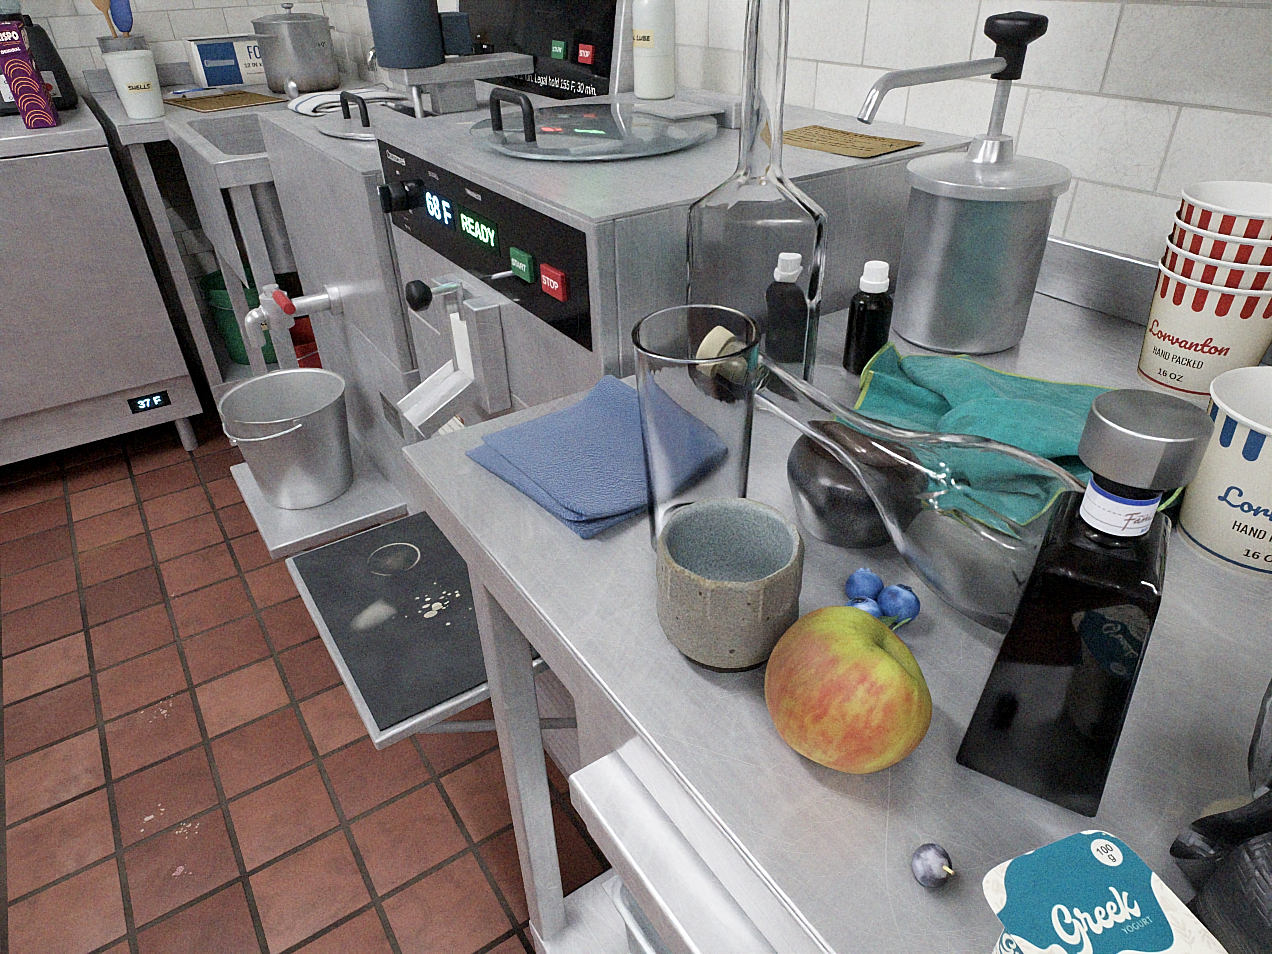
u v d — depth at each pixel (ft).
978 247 2.326
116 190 6.549
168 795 4.737
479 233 2.904
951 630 1.526
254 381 5.116
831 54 3.416
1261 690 1.389
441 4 6.311
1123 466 0.980
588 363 2.538
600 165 2.760
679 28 4.144
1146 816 1.197
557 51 4.477
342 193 4.017
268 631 5.866
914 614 1.496
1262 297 2.037
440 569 3.797
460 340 3.206
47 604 6.167
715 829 1.227
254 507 5.078
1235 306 2.063
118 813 4.646
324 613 3.564
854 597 1.559
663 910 1.269
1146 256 2.642
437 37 4.383
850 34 3.307
